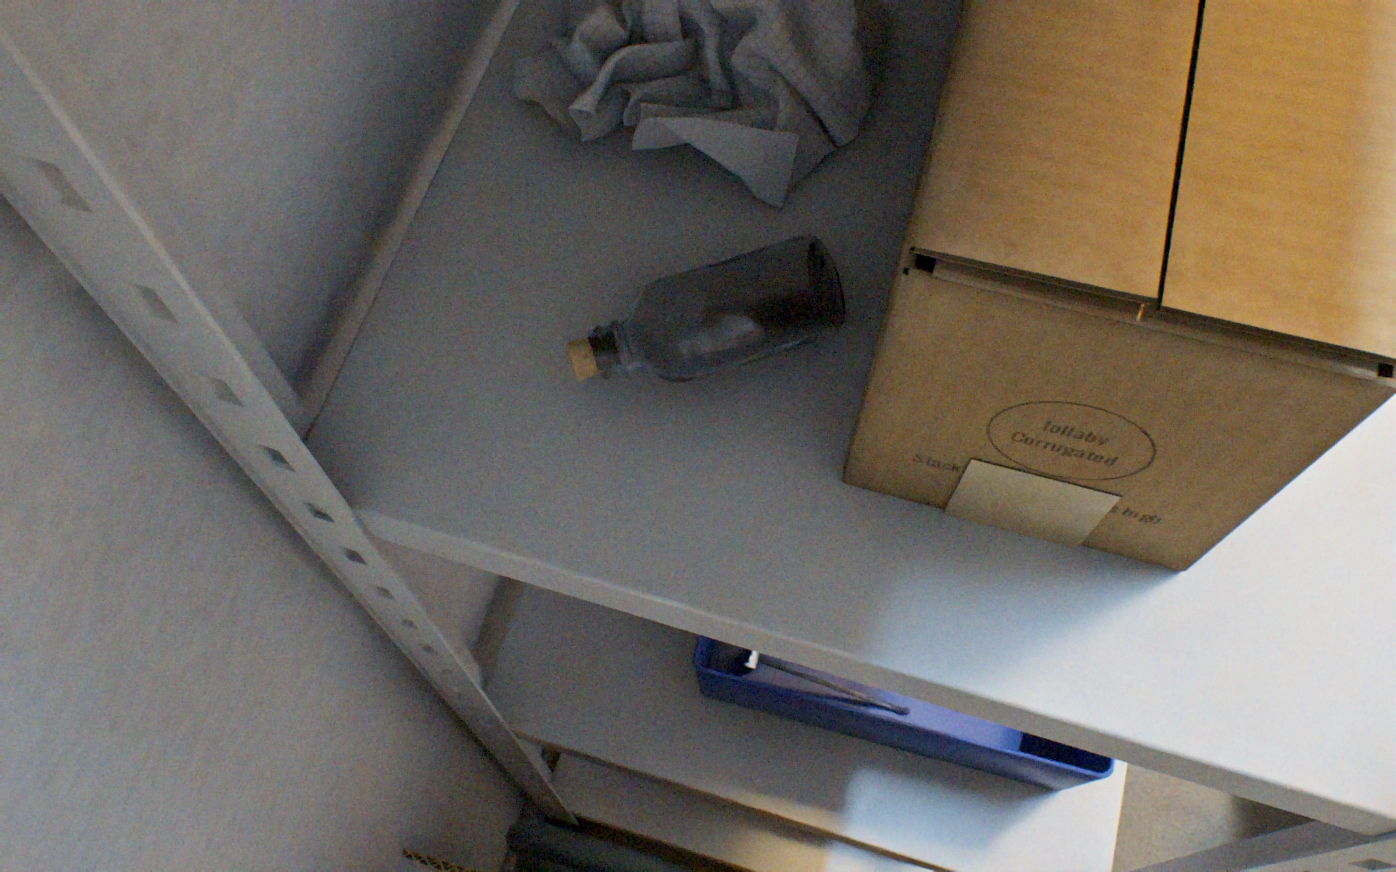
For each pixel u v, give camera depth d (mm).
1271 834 564
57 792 386
